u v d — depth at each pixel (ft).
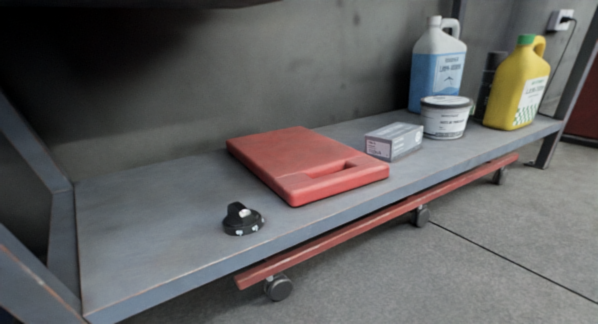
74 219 1.716
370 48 3.270
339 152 2.160
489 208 2.805
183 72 2.342
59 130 2.069
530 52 2.536
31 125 1.975
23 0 1.346
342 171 1.862
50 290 0.991
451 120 2.586
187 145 2.617
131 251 1.418
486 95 3.064
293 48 2.767
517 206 2.822
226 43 2.423
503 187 3.165
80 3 1.519
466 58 4.333
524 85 2.608
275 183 1.788
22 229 2.208
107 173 2.360
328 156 2.096
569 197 2.940
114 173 2.257
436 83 3.281
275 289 1.804
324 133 2.998
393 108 3.926
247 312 1.833
